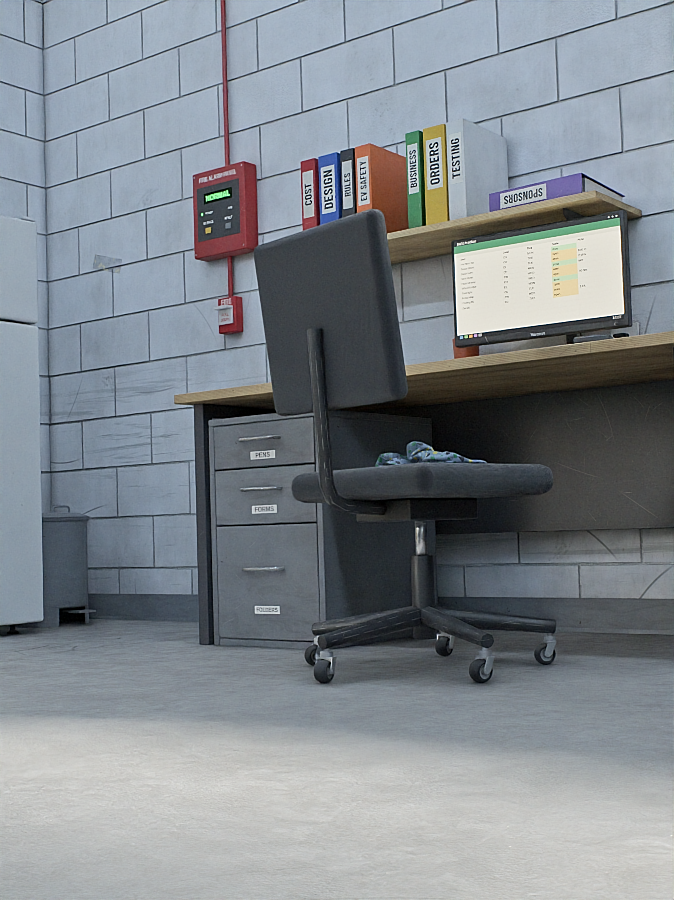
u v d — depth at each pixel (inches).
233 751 73.30
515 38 152.91
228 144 181.13
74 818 57.14
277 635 137.47
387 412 159.21
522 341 151.07
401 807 57.24
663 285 140.22
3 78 201.65
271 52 177.35
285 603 136.90
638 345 110.30
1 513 165.91
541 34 150.71
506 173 151.83
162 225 189.92
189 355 185.97
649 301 141.19
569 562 146.36
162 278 189.58
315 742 75.50
